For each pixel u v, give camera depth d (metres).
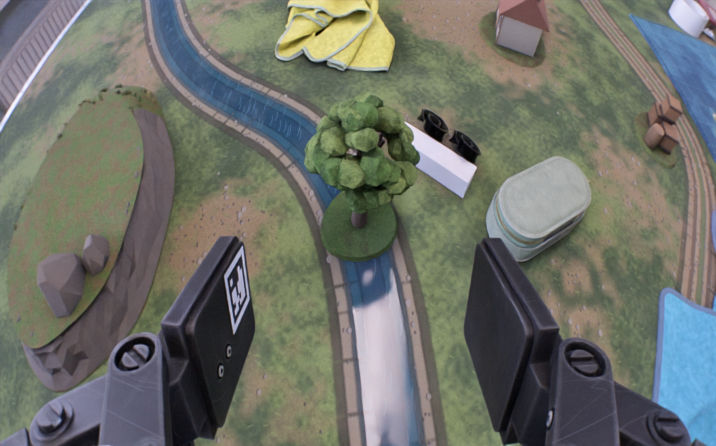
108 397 0.051
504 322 0.076
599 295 0.297
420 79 0.435
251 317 0.107
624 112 0.418
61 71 0.495
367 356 0.282
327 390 0.269
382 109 0.249
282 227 0.338
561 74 0.450
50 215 0.298
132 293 0.293
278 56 0.455
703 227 0.327
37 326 0.243
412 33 0.484
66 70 0.494
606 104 0.424
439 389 0.267
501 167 0.369
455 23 0.499
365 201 0.239
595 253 0.318
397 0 0.529
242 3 0.539
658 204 0.345
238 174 0.369
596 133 0.396
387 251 0.325
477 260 0.097
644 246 0.319
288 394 0.268
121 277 0.283
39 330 0.242
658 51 0.502
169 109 0.423
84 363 0.264
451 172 0.338
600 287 0.300
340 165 0.229
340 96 0.420
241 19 0.514
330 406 0.264
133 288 0.294
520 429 0.066
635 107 0.425
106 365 0.273
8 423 0.237
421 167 0.364
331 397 0.267
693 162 0.378
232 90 0.433
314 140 0.243
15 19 0.923
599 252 0.318
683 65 0.493
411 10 0.514
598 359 0.058
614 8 0.572
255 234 0.335
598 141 0.390
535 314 0.066
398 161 0.251
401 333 0.290
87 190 0.311
